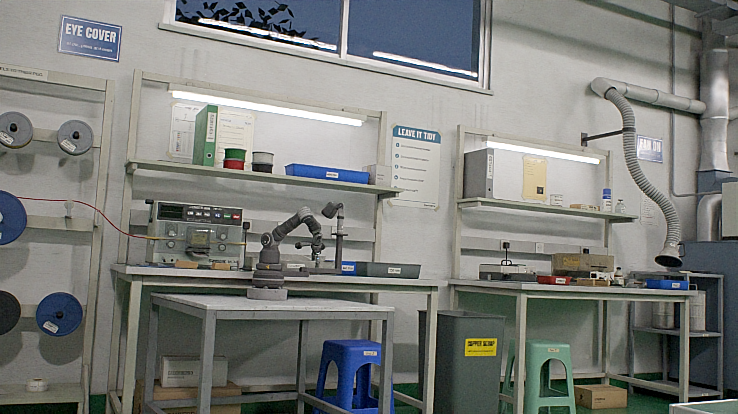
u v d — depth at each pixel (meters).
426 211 4.154
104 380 3.248
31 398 2.692
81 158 3.262
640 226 5.017
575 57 4.816
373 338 3.833
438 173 4.209
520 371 3.492
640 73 5.121
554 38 4.734
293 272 2.759
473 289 3.928
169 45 3.491
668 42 5.295
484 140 4.234
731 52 5.663
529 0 4.649
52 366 3.146
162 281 2.696
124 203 3.257
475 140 4.360
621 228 4.924
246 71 3.676
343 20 4.010
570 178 4.721
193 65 3.543
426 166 4.171
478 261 4.312
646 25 5.188
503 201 4.034
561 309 4.610
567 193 4.699
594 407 4.165
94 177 3.284
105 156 3.192
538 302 4.520
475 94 4.383
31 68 3.070
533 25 4.651
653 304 4.781
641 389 4.904
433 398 3.456
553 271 4.283
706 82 5.265
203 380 2.184
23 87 3.162
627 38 5.079
